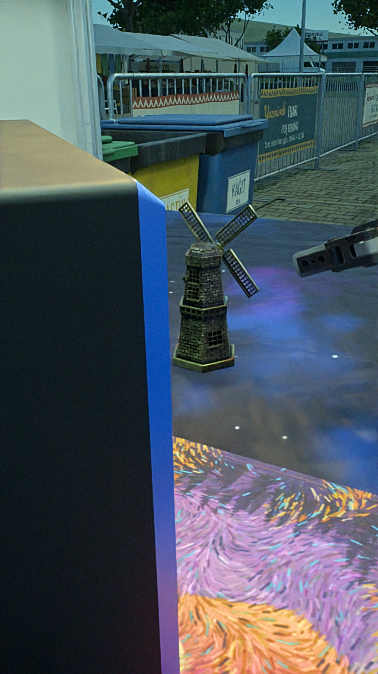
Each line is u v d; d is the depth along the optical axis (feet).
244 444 1.619
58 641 0.799
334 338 2.263
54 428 0.678
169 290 2.811
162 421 0.744
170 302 2.659
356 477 1.477
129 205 0.612
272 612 1.099
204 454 1.565
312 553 1.233
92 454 0.708
